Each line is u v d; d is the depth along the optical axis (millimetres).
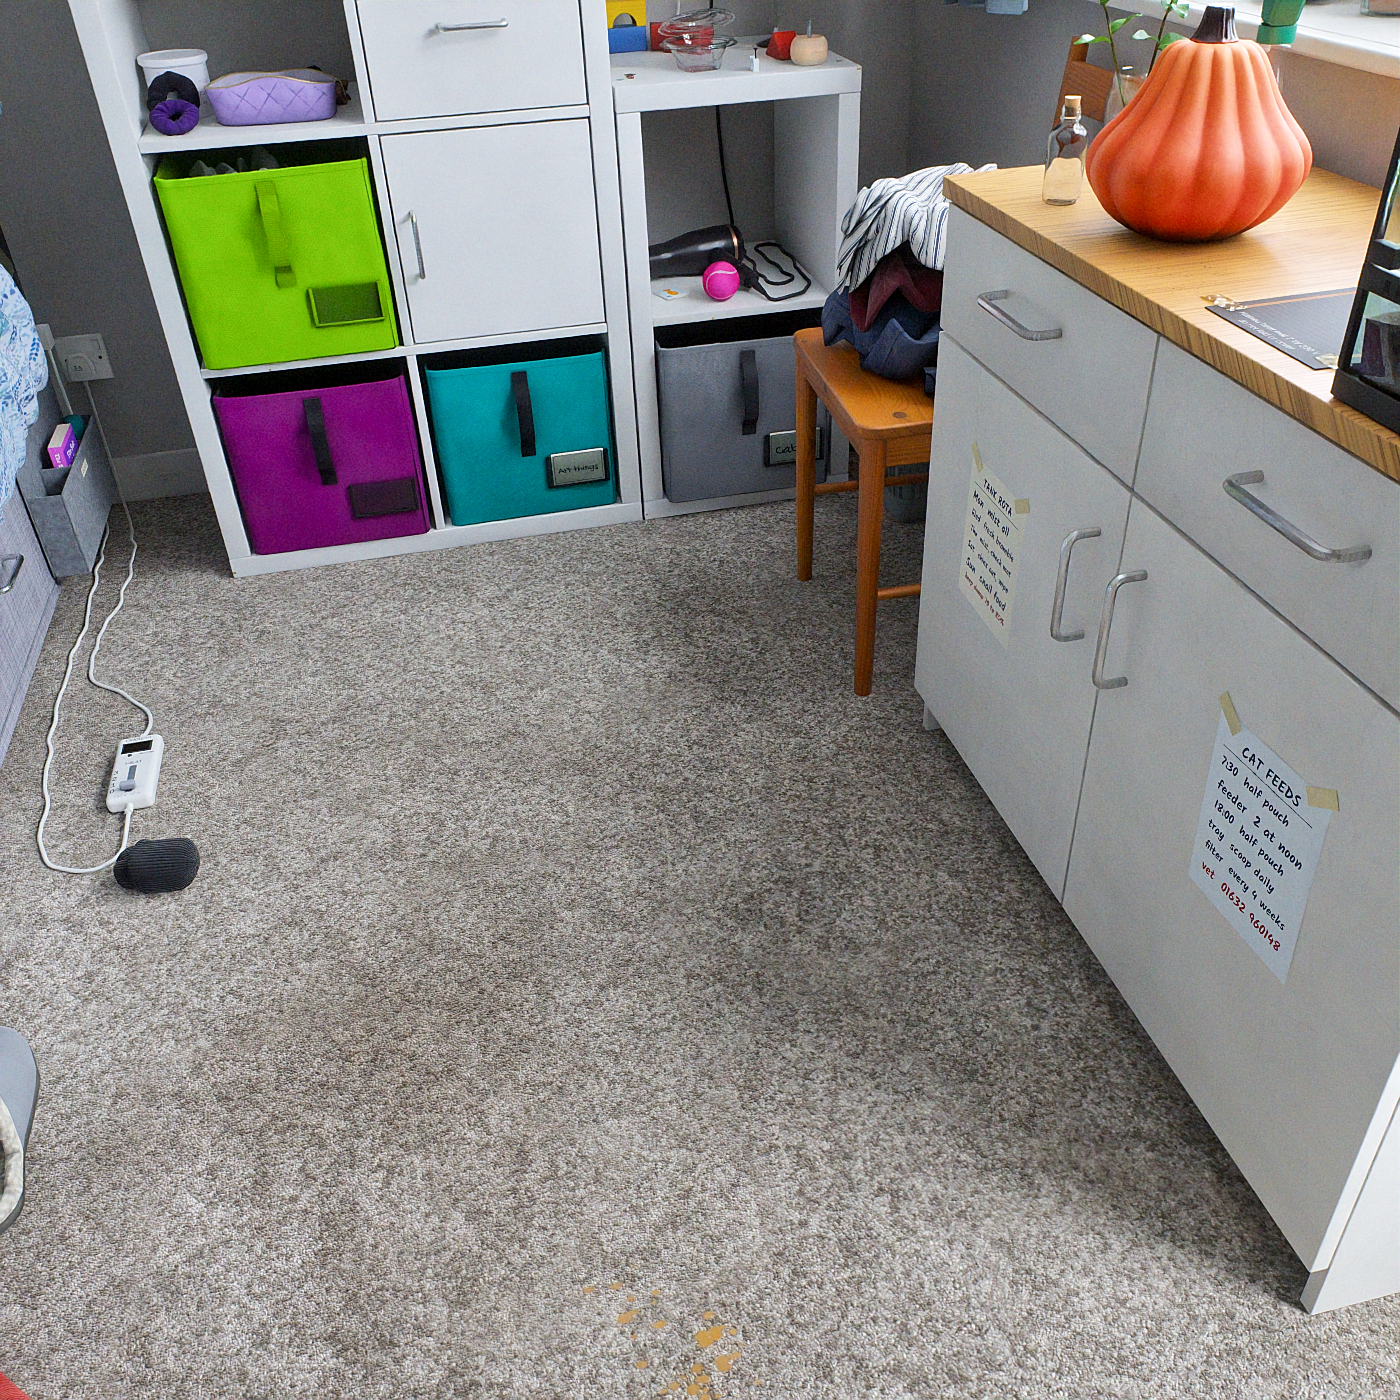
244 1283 1238
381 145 2047
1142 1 1712
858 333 1896
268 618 2249
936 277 1765
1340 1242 1110
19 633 1997
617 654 2113
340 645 2168
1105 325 1196
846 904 1621
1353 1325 1166
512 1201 1298
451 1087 1415
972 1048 1431
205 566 2413
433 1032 1479
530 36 1994
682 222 2608
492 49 1992
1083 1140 1331
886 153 2628
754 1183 1303
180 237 2019
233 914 1650
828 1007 1486
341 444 2268
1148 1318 1177
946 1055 1425
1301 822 1030
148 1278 1247
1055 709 1431
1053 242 1252
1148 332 1128
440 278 2162
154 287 2066
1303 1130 1101
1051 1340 1164
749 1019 1476
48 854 1759
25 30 2182
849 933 1580
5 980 1572
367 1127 1377
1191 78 1149
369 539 2382
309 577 2364
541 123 2066
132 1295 1233
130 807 1811
